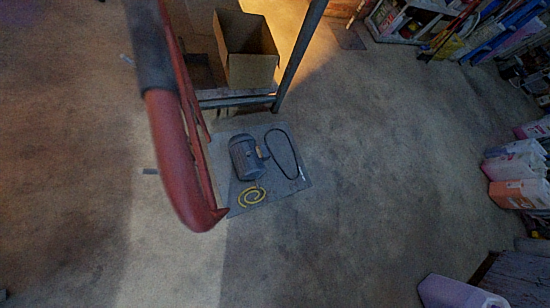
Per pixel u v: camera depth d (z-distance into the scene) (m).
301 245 1.017
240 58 0.807
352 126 1.511
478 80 2.944
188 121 0.274
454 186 1.705
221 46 0.830
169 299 0.751
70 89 0.897
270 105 1.292
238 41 1.038
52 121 0.827
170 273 0.781
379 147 1.535
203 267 0.828
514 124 2.803
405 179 1.505
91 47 1.004
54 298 0.648
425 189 1.548
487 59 3.107
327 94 1.545
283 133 1.086
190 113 0.280
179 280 0.783
